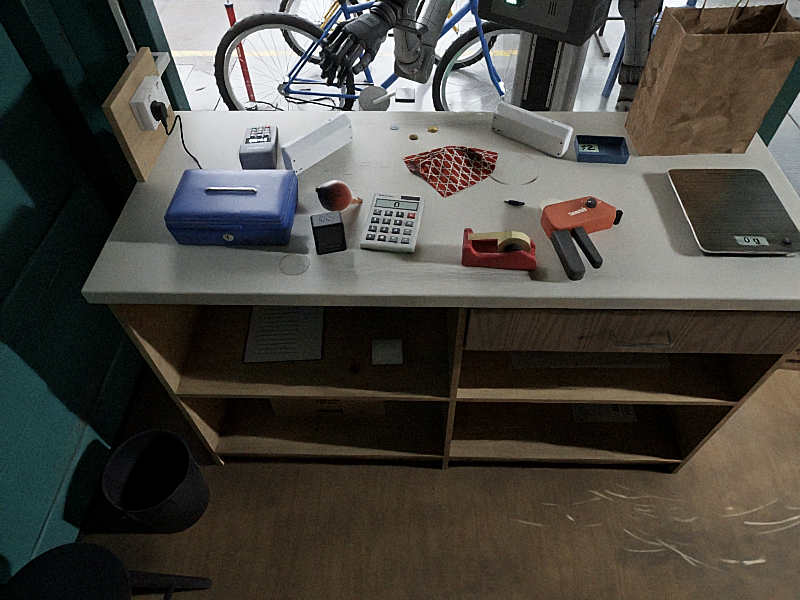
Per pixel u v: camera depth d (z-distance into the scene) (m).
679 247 1.149
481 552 1.640
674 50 1.170
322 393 1.444
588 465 1.805
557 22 1.613
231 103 2.712
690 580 1.585
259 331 1.568
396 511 1.719
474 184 1.287
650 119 1.287
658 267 1.115
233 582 1.598
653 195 1.254
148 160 1.318
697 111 1.256
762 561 1.614
